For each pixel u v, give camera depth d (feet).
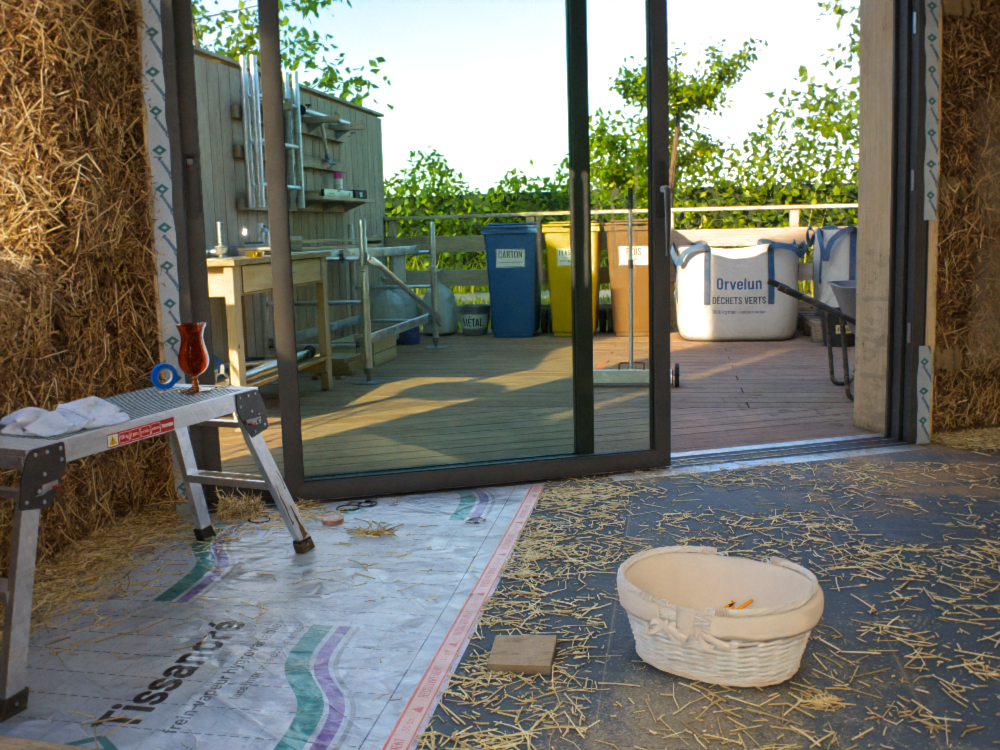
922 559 8.414
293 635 7.233
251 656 6.882
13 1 8.514
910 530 9.213
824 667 6.416
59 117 8.913
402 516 10.209
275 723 5.917
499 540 9.334
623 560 8.678
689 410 15.530
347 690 6.325
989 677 6.183
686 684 6.280
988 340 12.812
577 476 11.619
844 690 6.106
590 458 11.563
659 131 11.232
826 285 23.985
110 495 9.653
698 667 6.278
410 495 11.003
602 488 11.026
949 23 12.120
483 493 10.996
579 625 7.264
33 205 8.771
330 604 7.830
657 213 11.361
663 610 6.249
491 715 5.963
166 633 7.300
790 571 6.743
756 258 23.755
